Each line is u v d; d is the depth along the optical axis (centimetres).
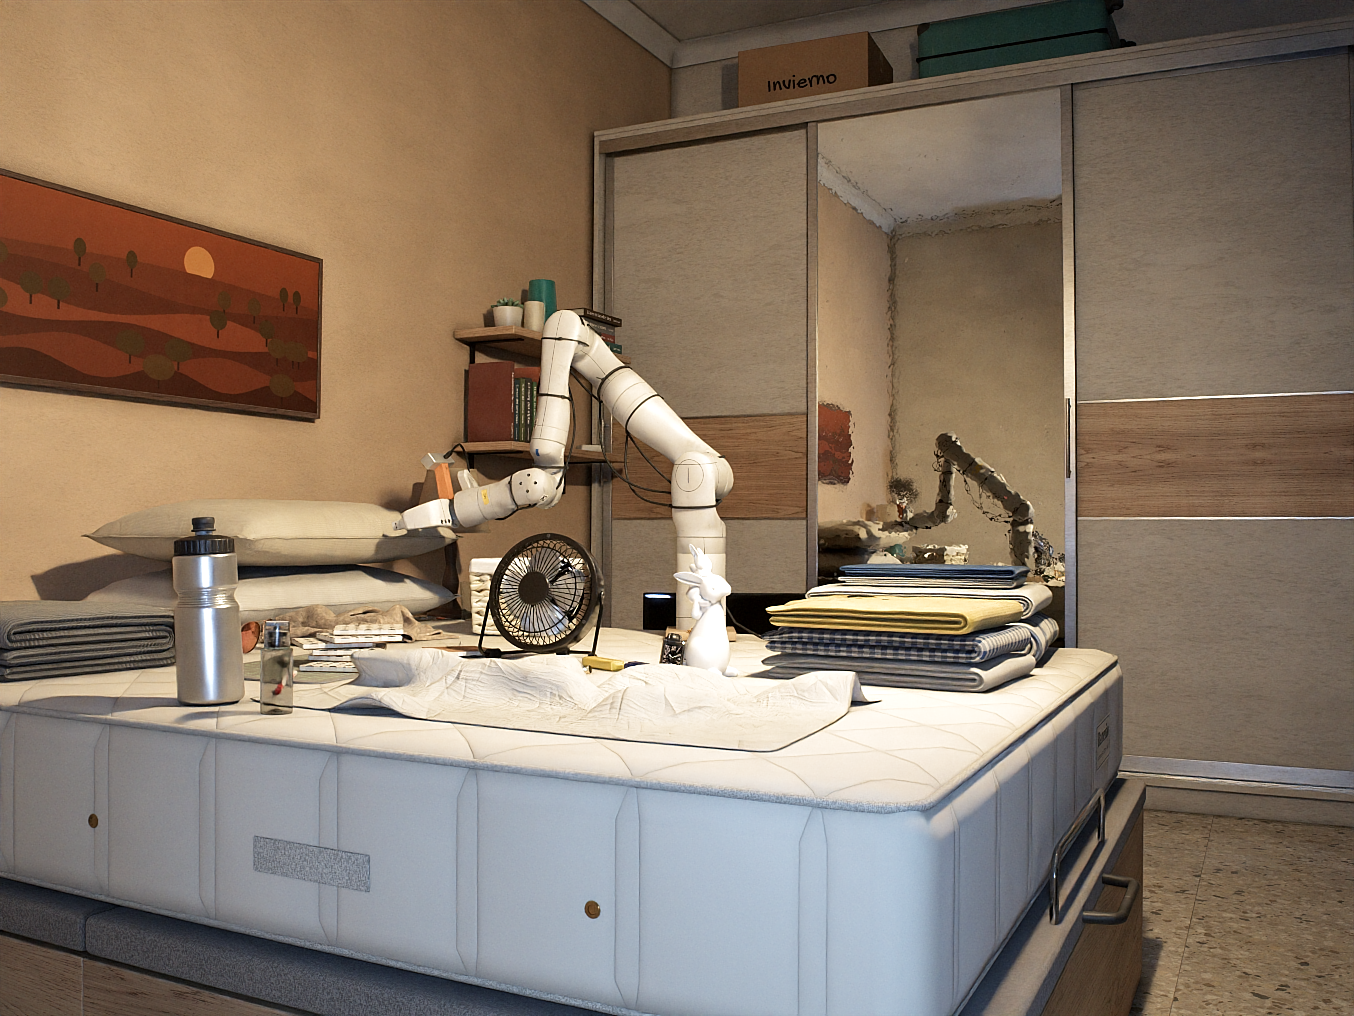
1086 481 352.1
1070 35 362.8
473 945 109.0
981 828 107.1
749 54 416.3
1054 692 156.5
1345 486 321.5
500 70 376.3
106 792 131.5
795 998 95.0
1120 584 347.1
